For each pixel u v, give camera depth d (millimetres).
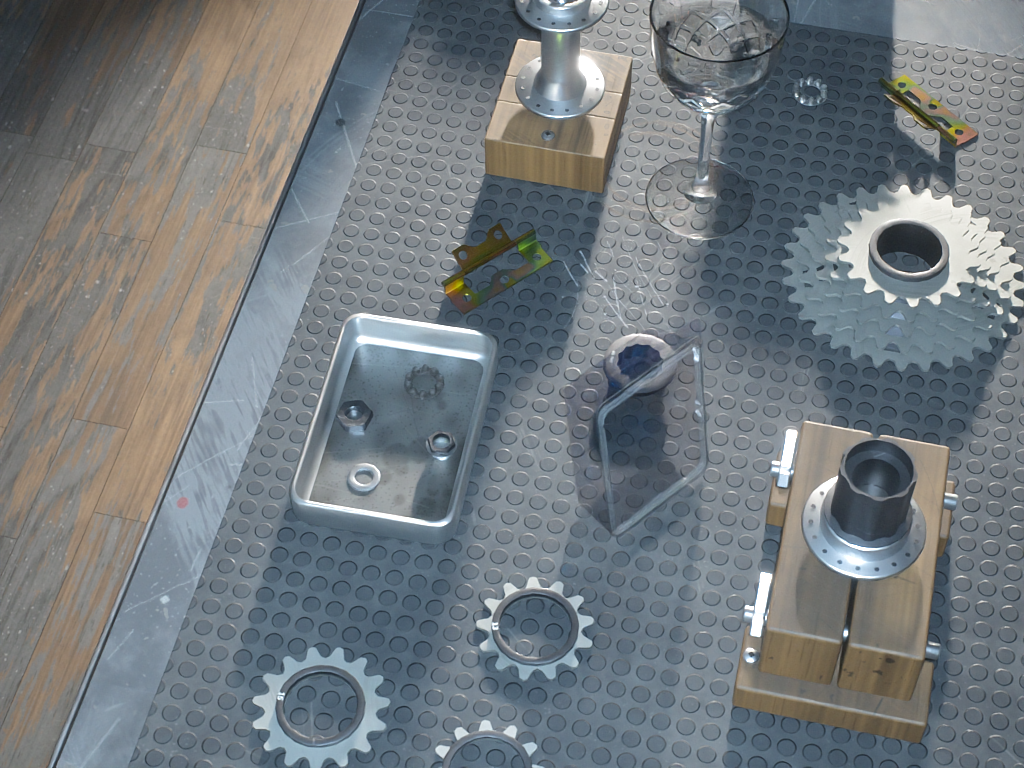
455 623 948
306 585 961
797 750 906
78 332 2130
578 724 915
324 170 1131
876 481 886
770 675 907
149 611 957
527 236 1085
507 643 941
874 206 1085
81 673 1880
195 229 2217
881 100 1157
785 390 1030
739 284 1074
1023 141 1136
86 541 1969
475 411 997
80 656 1891
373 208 1109
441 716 918
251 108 2331
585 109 1099
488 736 909
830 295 1055
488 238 1080
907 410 1022
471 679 930
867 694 901
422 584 961
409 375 1027
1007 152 1131
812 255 1077
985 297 1057
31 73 2369
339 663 933
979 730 912
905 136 1139
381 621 949
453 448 997
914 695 901
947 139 1134
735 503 988
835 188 1115
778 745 908
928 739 909
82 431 2051
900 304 1043
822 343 1049
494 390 1032
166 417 2061
